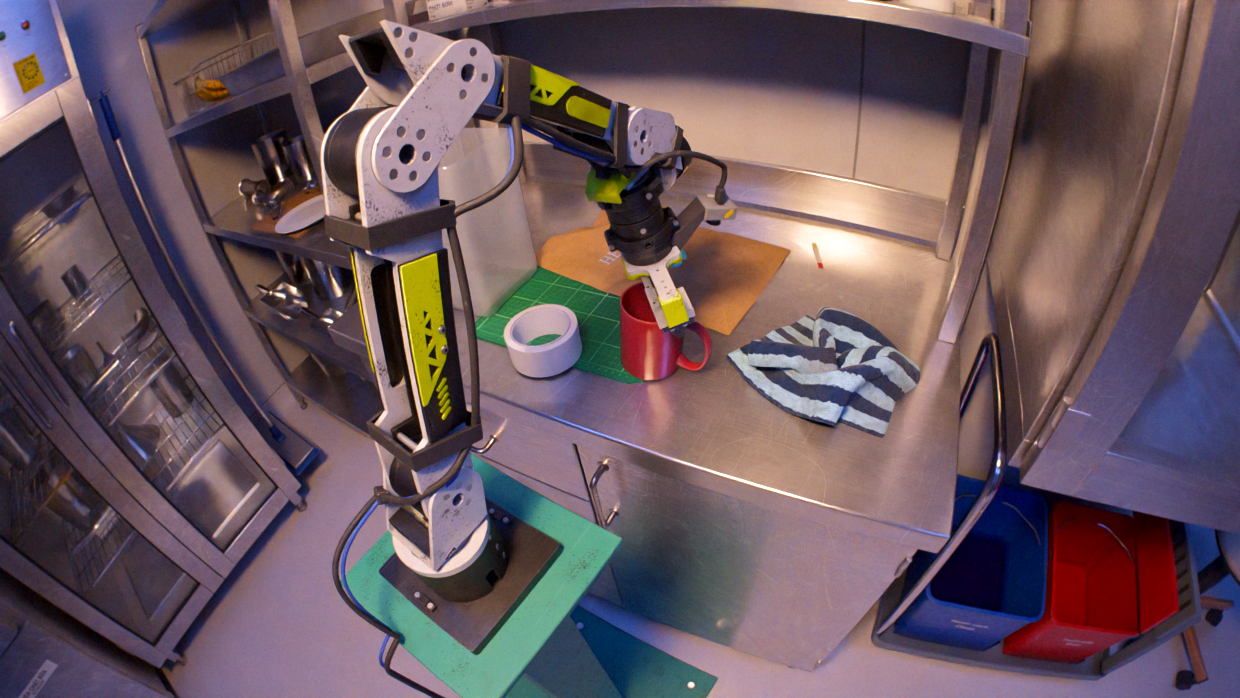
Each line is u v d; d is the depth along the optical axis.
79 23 0.667
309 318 1.413
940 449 0.535
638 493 0.724
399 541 0.412
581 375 0.689
